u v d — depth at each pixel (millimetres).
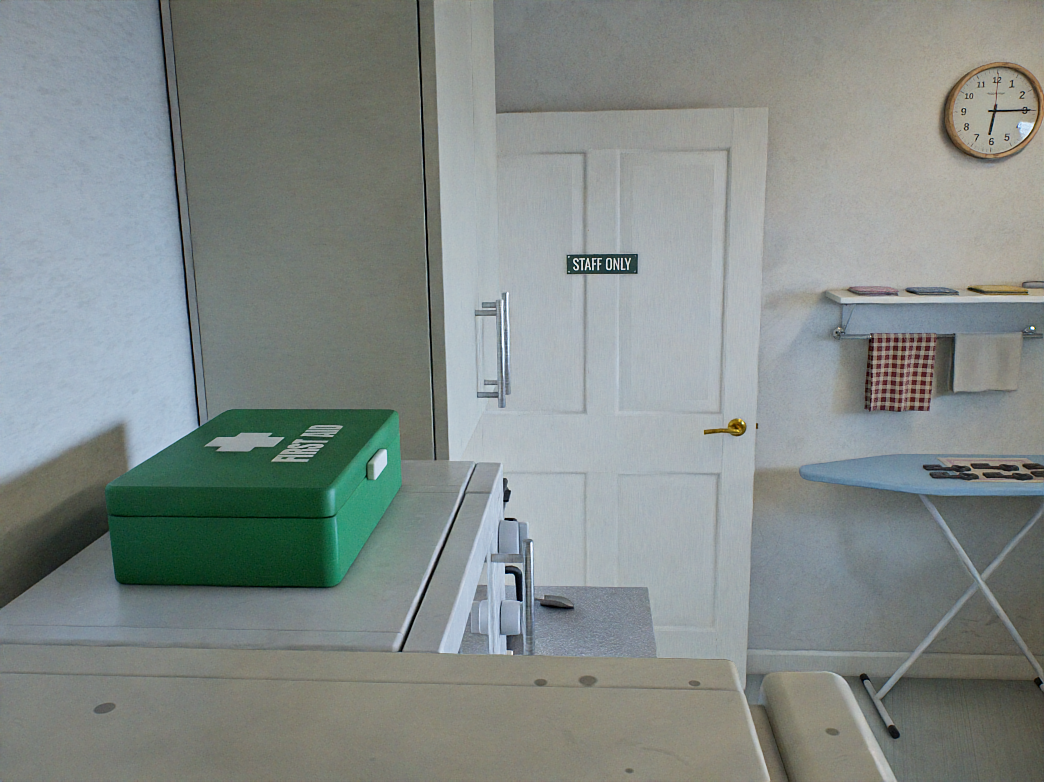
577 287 3154
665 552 3334
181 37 1091
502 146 3064
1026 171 3101
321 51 1082
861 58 3063
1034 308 3196
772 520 3429
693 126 3006
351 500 795
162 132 1096
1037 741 3100
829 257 3209
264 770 455
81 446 923
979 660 3475
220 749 473
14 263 816
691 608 3373
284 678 541
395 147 1100
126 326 1012
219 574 758
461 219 1284
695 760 457
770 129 3132
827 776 450
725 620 3369
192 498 745
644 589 2159
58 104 883
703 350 3166
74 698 522
